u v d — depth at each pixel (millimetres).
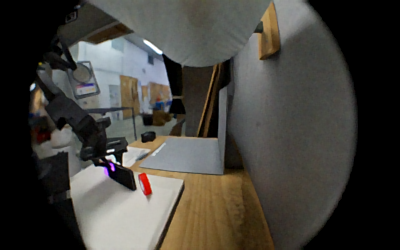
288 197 201
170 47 187
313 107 155
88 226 199
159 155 665
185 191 405
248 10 101
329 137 119
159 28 121
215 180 462
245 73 599
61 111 201
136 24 113
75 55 3629
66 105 213
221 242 224
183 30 124
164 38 146
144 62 8634
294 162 202
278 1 192
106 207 275
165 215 276
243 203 339
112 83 5751
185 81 2043
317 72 137
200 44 167
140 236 210
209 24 116
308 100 167
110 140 335
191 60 241
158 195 346
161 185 393
